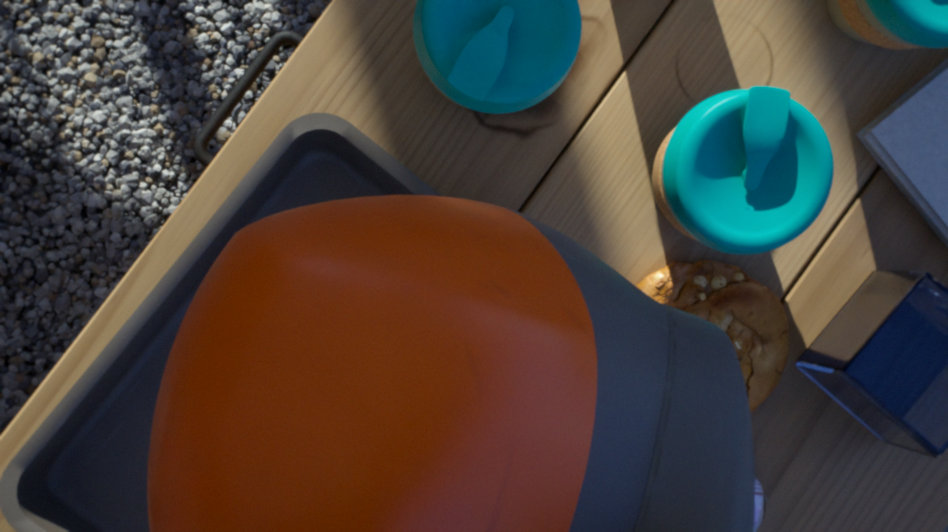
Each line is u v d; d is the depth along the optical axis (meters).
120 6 1.704
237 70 1.725
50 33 1.698
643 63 0.906
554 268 0.374
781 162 0.802
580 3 0.901
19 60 1.695
